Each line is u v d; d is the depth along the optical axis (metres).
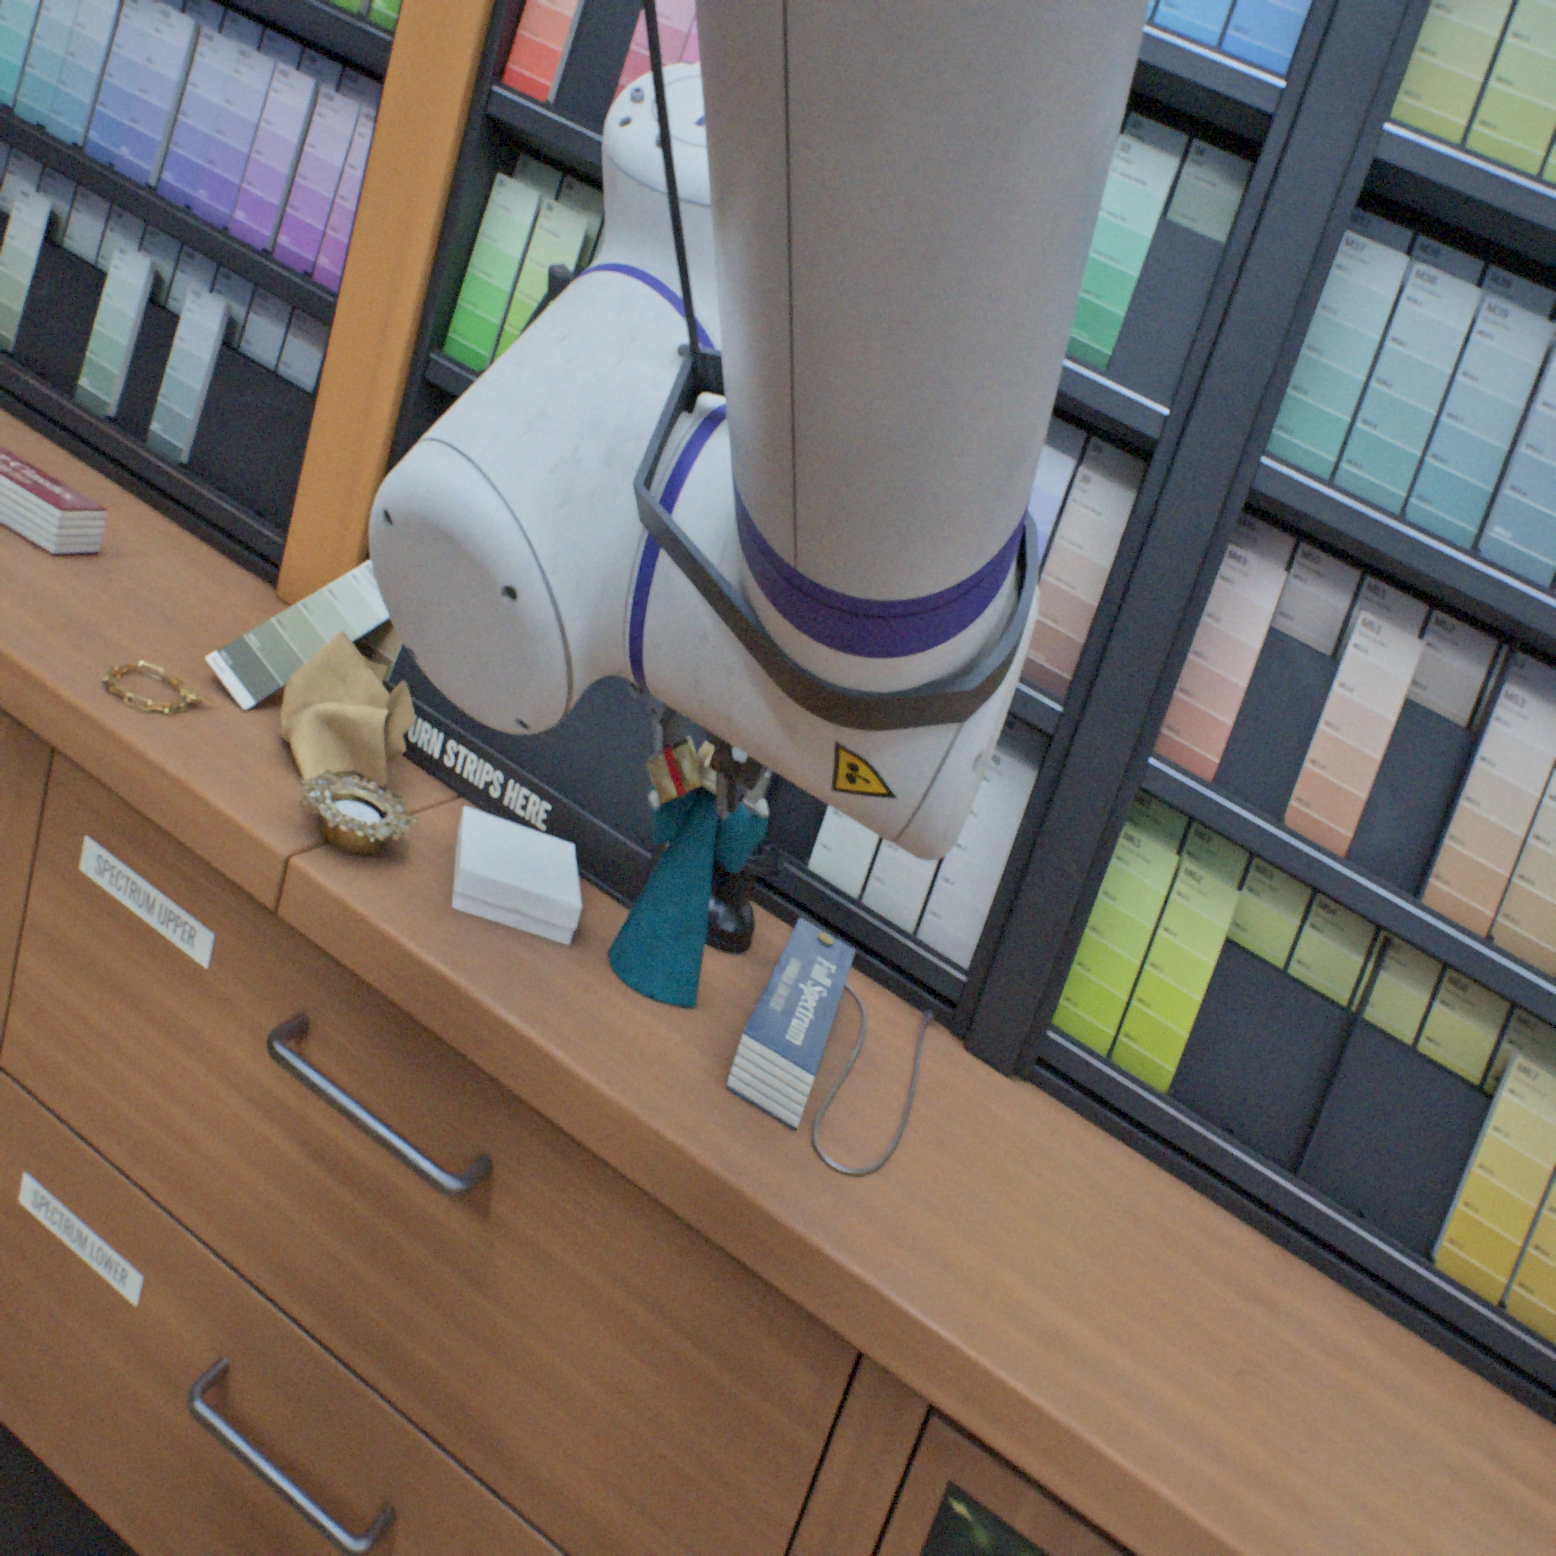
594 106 0.988
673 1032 0.737
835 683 0.355
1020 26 0.186
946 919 0.956
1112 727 0.858
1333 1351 0.768
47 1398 0.870
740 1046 0.702
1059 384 0.865
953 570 0.310
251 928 0.760
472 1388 0.738
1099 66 0.202
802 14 0.190
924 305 0.231
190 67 1.136
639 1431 0.700
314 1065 0.754
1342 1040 0.876
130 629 0.886
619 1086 0.658
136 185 1.130
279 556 1.114
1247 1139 0.893
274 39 1.134
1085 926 0.892
